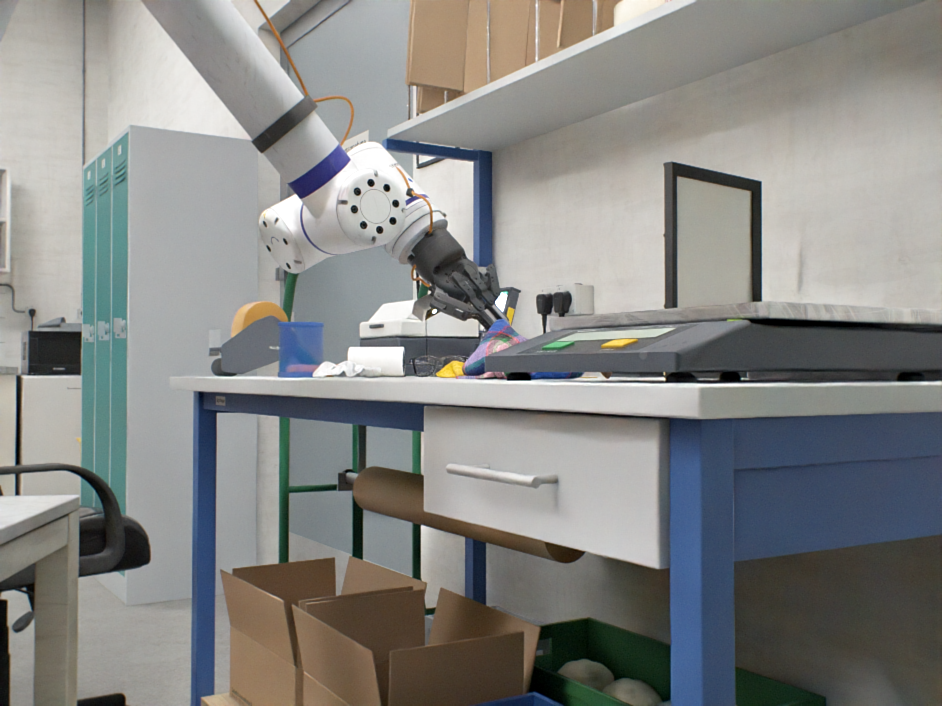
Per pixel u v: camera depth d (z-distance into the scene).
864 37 1.639
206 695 2.127
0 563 0.944
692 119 1.971
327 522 3.719
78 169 6.412
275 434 4.121
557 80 1.940
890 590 1.586
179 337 3.879
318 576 2.240
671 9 1.575
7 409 5.642
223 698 2.111
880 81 1.612
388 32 3.336
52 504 1.103
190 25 1.204
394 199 1.305
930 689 1.528
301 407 1.667
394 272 3.281
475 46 2.095
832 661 1.678
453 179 2.755
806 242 1.732
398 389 1.263
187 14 1.198
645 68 1.865
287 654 1.854
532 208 2.432
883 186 1.605
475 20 2.089
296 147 1.266
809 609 1.718
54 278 6.326
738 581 1.855
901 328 1.131
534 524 1.060
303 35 3.955
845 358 0.986
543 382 1.001
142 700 2.682
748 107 1.848
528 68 1.907
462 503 1.186
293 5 3.860
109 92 6.484
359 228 1.277
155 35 5.507
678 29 1.654
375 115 3.413
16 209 6.220
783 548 0.979
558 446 1.025
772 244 1.795
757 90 1.830
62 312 6.346
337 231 1.294
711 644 0.870
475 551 2.480
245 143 4.031
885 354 1.018
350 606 1.857
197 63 1.232
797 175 1.750
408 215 1.447
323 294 3.775
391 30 3.317
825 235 1.698
